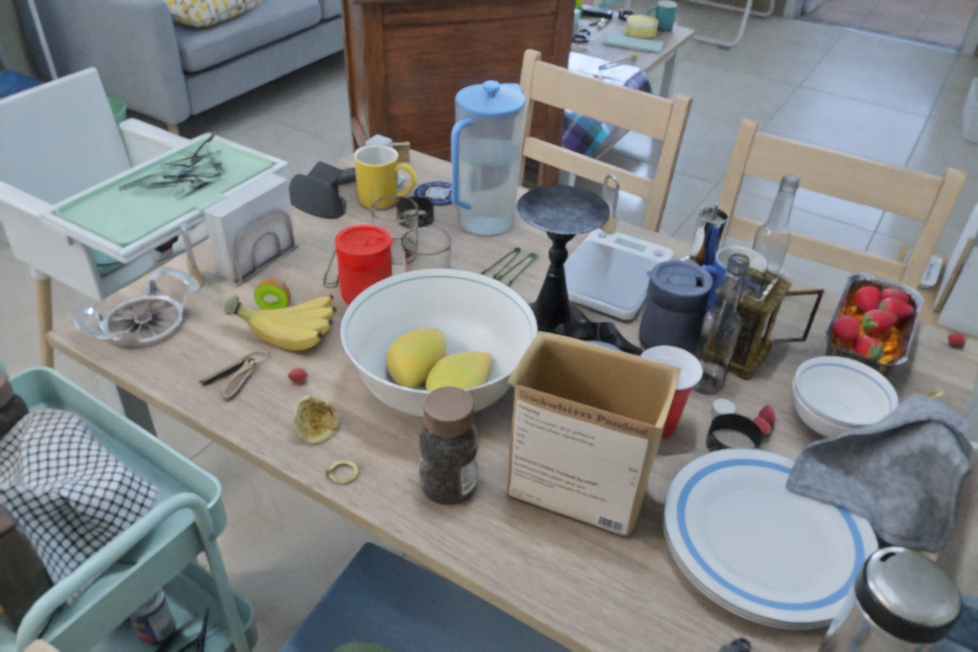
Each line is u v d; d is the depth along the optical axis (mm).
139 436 1094
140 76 2962
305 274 1339
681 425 1098
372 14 1928
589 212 1122
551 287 1178
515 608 880
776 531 944
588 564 921
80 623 881
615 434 852
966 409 1142
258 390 1122
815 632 865
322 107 3572
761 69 4107
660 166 1747
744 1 4833
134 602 943
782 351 1227
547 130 2281
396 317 1175
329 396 1118
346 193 1548
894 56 4319
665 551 938
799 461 999
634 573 914
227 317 1244
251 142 3289
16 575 877
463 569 910
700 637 856
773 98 3825
